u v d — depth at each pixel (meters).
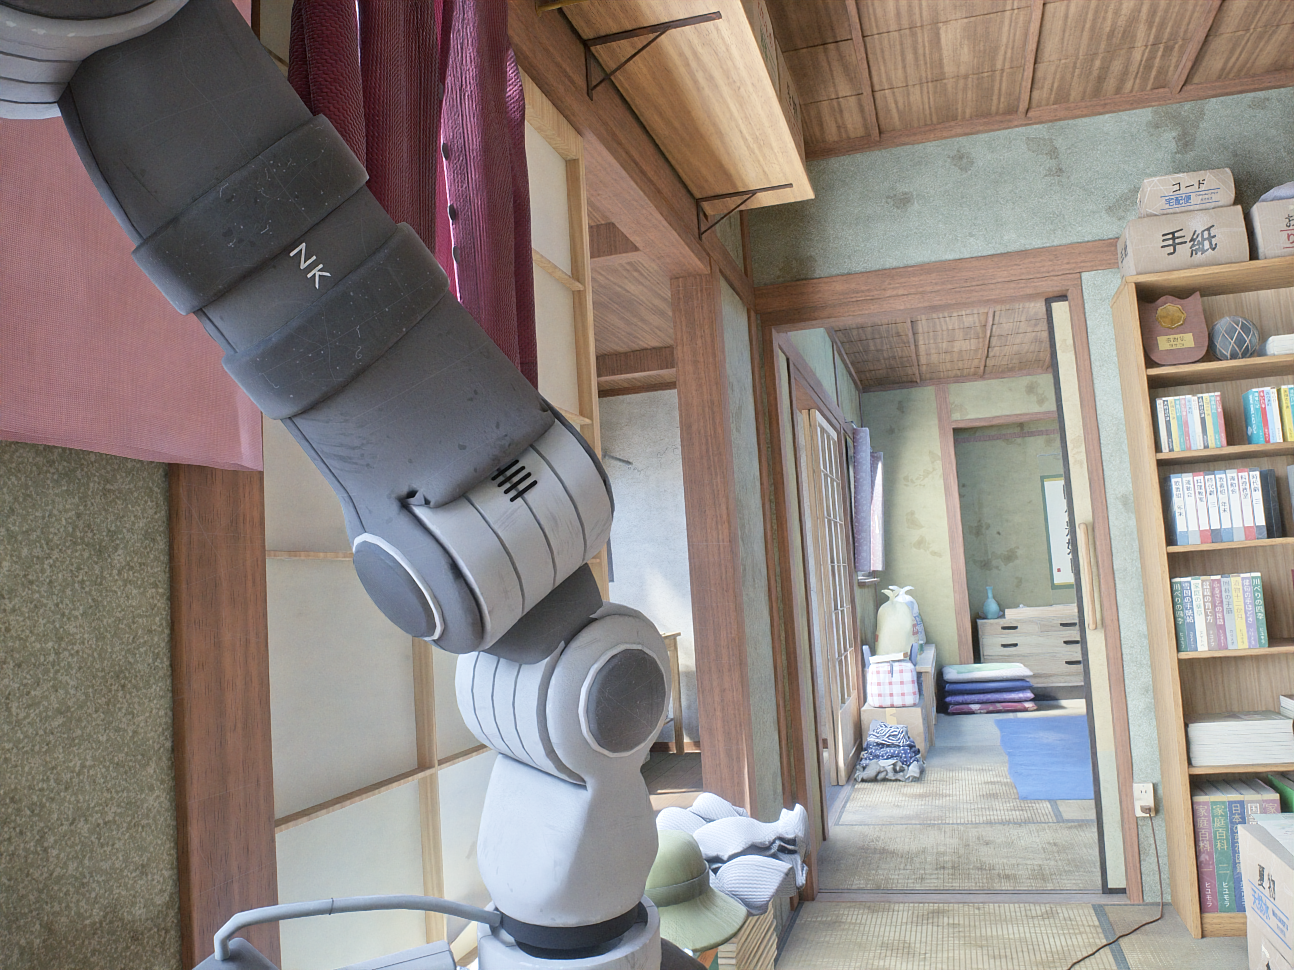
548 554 0.216
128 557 0.702
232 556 0.790
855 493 6.095
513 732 0.231
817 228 3.309
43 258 0.563
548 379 1.634
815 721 3.879
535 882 0.231
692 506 2.668
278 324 0.188
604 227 3.497
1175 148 3.013
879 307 3.224
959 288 3.158
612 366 5.474
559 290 1.720
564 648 0.227
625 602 6.324
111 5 0.159
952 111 3.116
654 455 6.352
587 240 1.806
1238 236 2.695
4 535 0.605
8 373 0.538
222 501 0.785
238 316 0.187
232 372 0.198
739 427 2.943
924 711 5.544
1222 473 2.649
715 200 2.600
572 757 0.226
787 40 2.644
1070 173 3.096
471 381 0.209
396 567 0.206
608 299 4.434
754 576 2.958
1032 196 3.123
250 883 0.771
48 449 0.643
